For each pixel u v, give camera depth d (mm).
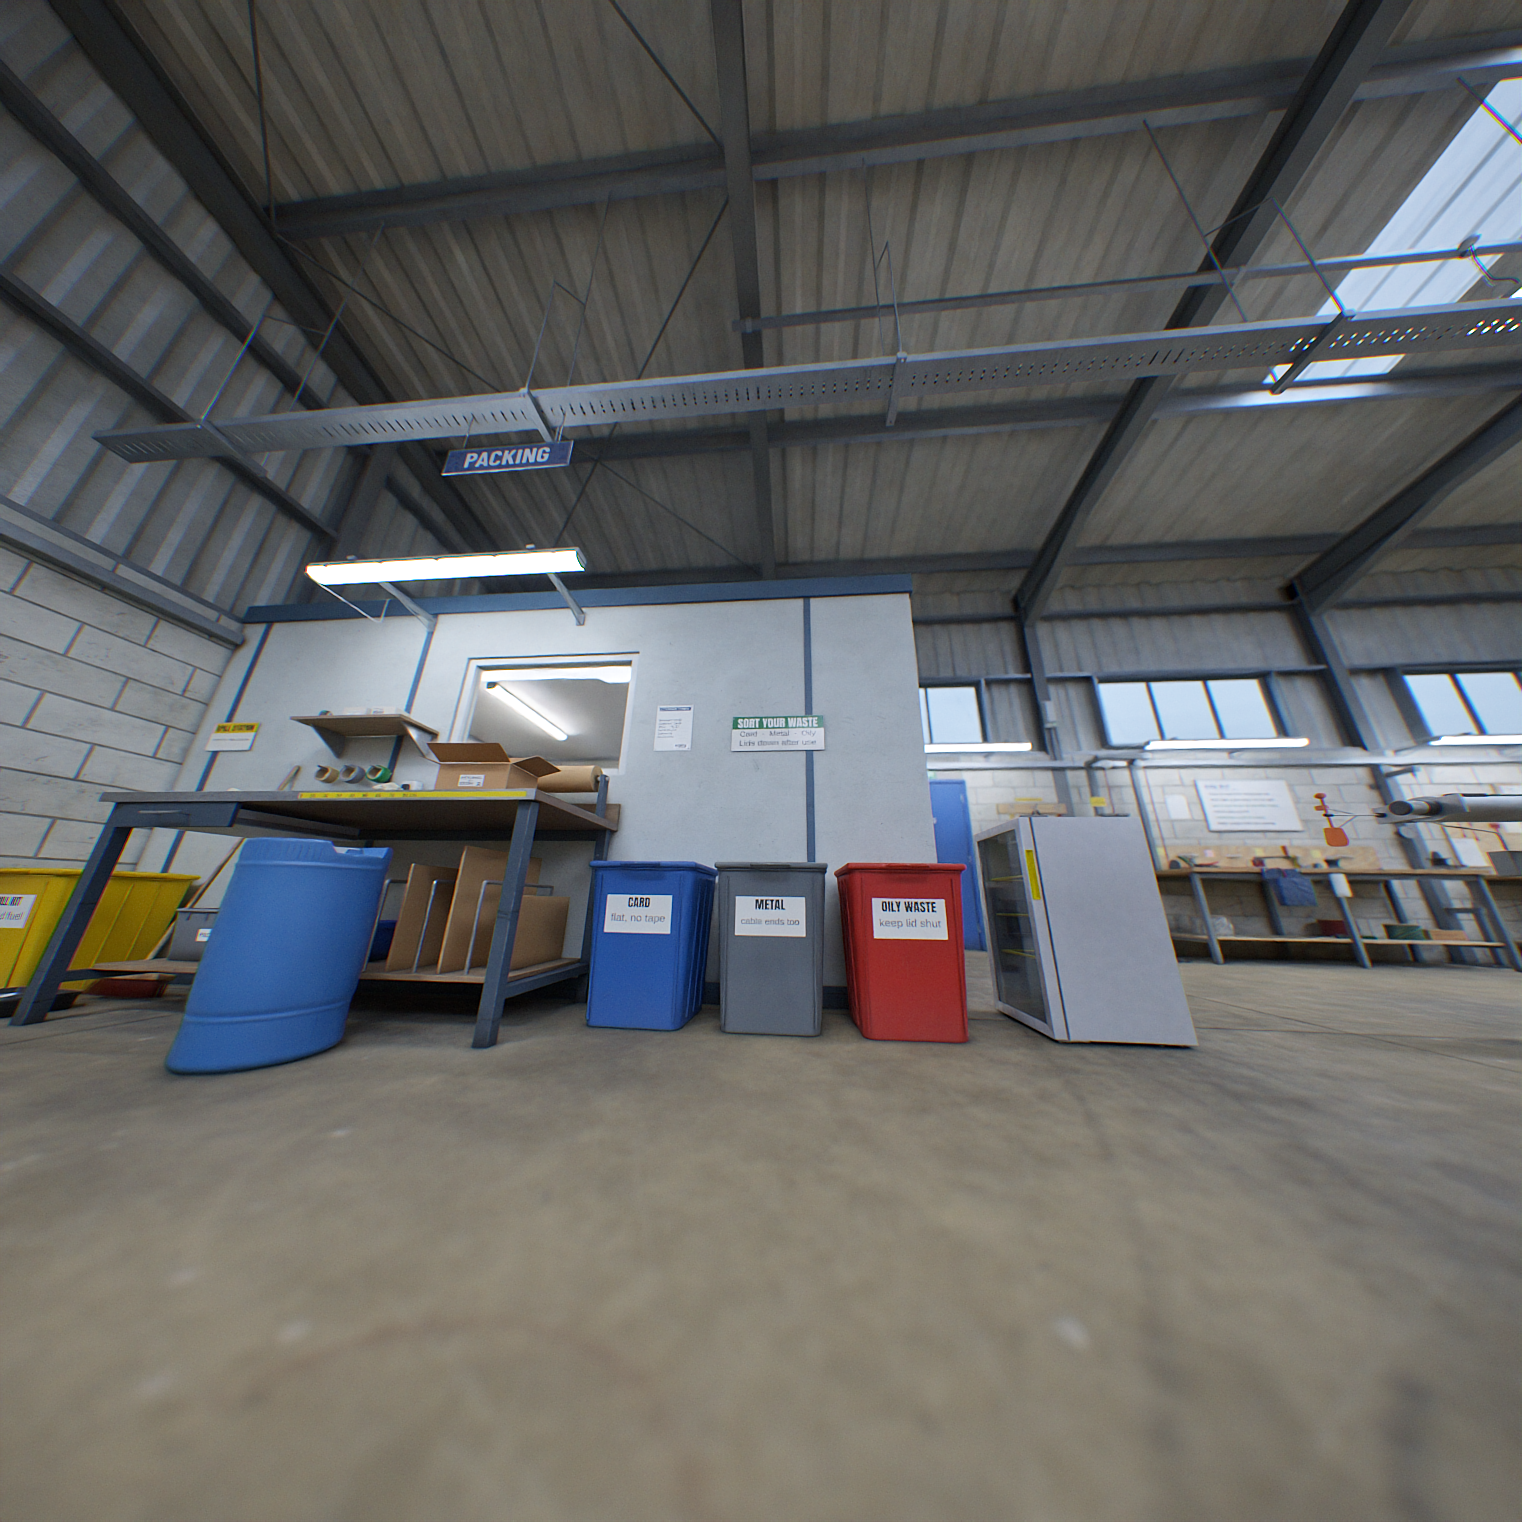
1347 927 3848
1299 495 4901
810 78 2717
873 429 4324
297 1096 1009
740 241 3011
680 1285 527
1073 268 3410
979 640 6026
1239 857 4679
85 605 2316
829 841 2182
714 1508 334
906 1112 979
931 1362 443
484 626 2794
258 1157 771
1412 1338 476
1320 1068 1300
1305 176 2994
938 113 2793
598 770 2248
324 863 1319
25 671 2134
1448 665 5183
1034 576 5649
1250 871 3990
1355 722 5041
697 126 2876
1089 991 1528
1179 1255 586
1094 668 5751
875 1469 358
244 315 3145
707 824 2264
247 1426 380
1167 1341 469
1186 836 4825
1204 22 2522
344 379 3790
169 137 2693
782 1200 682
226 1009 1153
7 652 2086
